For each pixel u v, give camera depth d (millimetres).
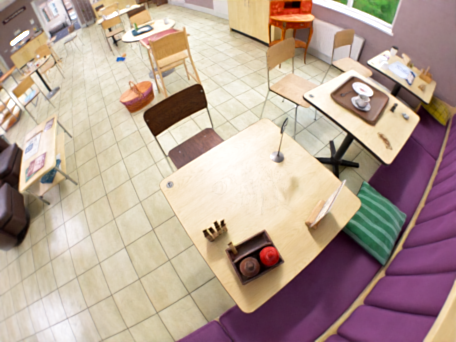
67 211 1595
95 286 1213
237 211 807
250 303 603
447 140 1222
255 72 2659
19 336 762
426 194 1029
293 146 978
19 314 904
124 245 1422
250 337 724
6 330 743
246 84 2497
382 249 815
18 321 856
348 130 1023
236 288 637
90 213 1585
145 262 1347
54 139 1600
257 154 962
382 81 2196
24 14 4067
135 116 2290
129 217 1562
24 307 966
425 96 1222
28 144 1593
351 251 920
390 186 1106
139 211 1592
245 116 2155
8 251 1277
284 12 2189
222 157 963
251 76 2603
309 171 892
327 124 2038
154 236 1467
